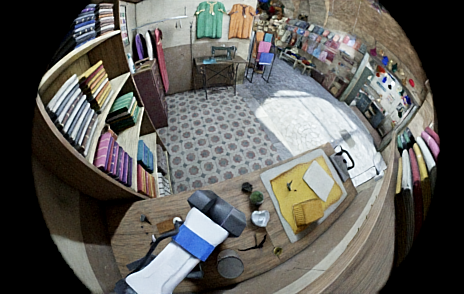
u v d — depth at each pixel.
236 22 1.464
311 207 0.520
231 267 0.321
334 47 2.718
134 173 0.582
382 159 2.200
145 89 1.216
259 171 0.716
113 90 0.458
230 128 1.987
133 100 0.721
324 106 2.932
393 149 0.155
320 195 0.633
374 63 1.786
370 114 3.202
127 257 0.312
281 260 0.436
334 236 0.397
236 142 1.849
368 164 1.965
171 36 1.383
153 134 1.171
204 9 1.106
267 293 0.222
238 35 1.694
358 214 0.404
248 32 1.693
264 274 0.381
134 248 0.362
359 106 3.609
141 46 1.037
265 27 5.565
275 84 3.092
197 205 0.160
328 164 0.789
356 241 0.059
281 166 0.742
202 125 1.960
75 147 0.190
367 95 3.027
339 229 0.426
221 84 2.483
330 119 2.610
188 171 1.517
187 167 1.545
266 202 0.617
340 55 2.787
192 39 1.587
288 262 0.410
